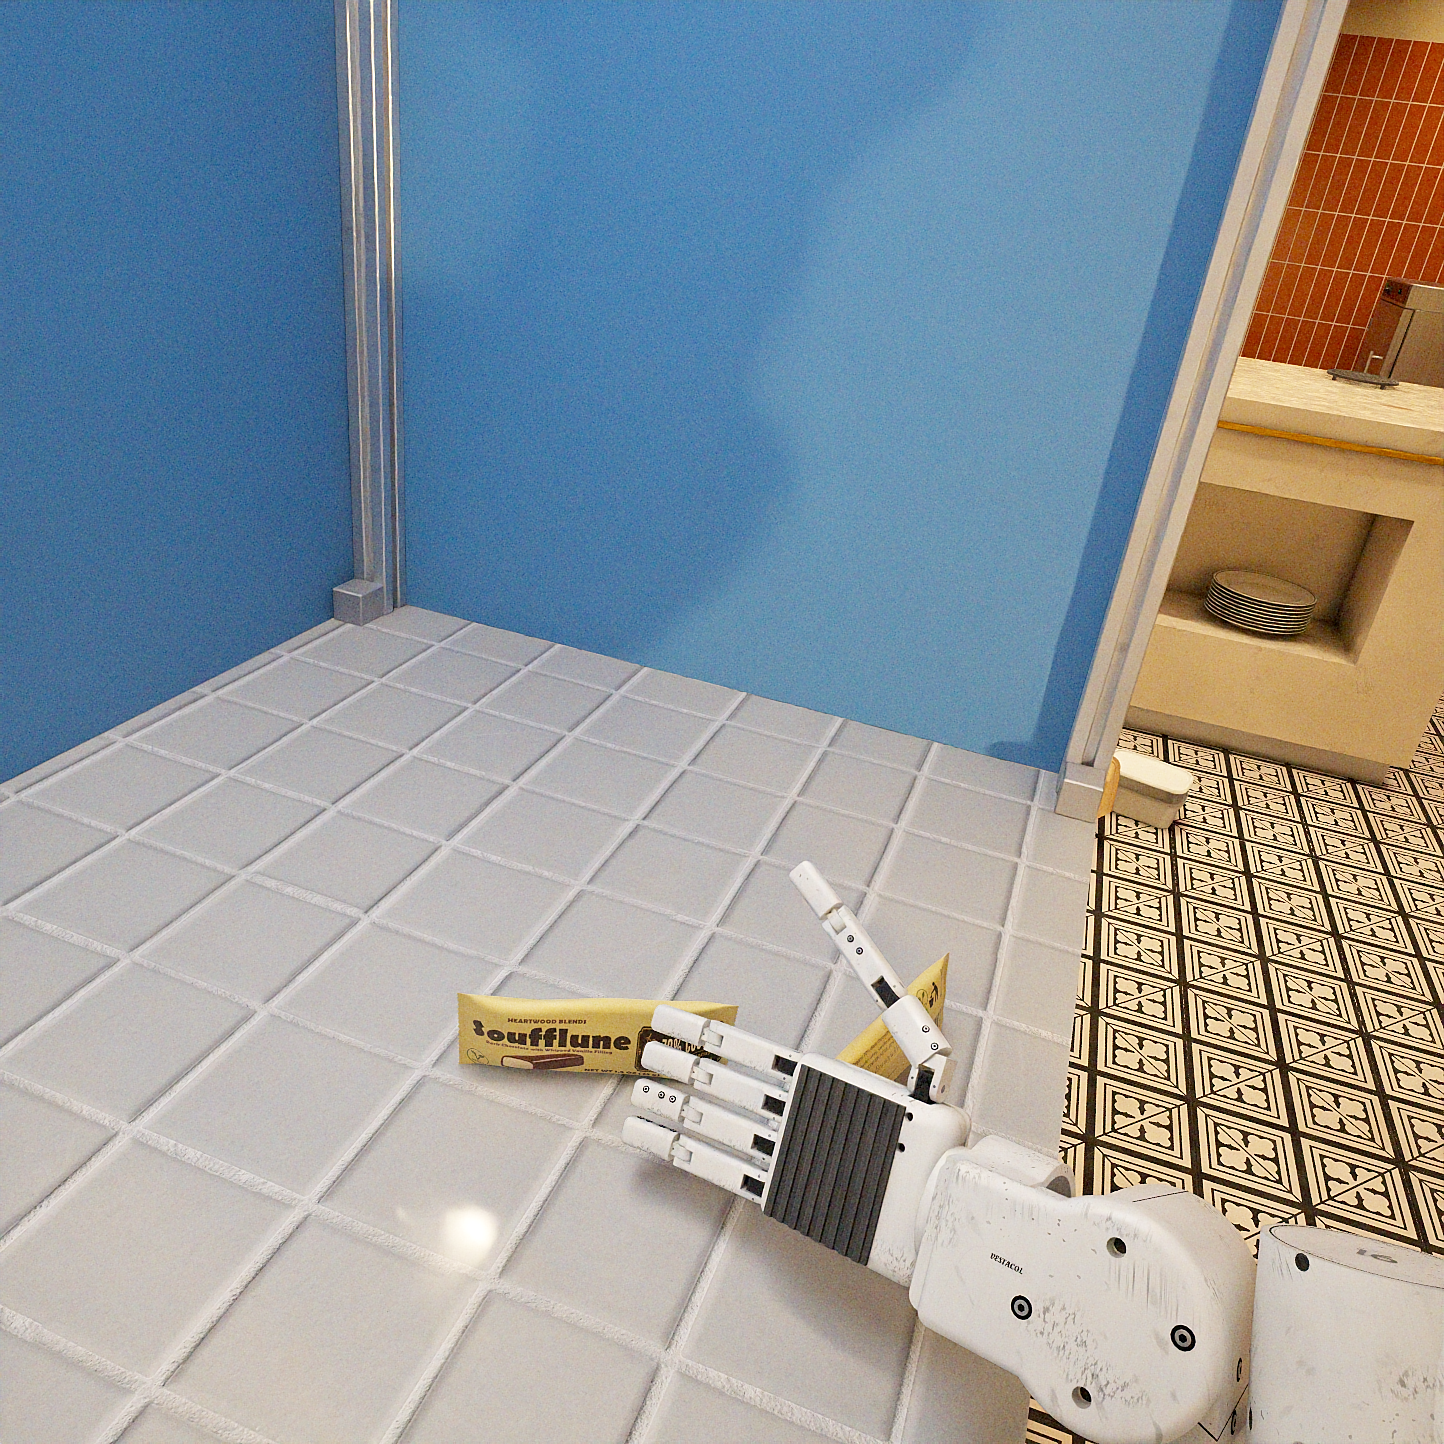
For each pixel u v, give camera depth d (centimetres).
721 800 97.1
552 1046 64.8
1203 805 263.0
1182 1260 39.9
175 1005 68.4
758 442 105.6
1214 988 201.9
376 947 75.2
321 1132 61.3
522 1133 62.8
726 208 98.2
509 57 99.3
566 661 118.5
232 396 99.3
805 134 93.7
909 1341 54.4
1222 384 87.1
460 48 100.5
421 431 117.4
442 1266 55.1
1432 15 438.5
